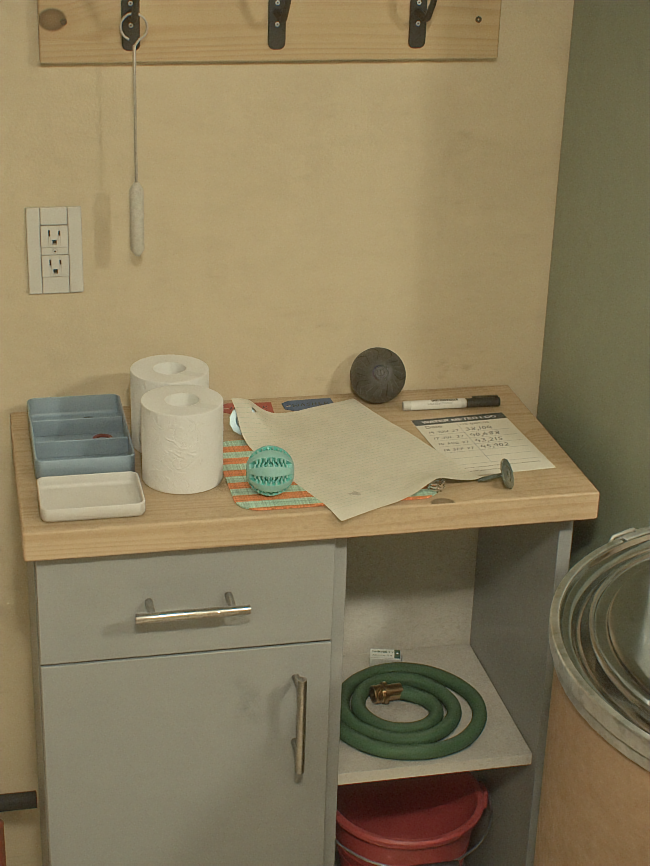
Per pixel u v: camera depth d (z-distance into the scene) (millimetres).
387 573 2345
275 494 1899
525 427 2127
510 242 2184
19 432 2061
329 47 2001
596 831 1570
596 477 2079
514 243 2186
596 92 2001
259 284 2130
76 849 2027
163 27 1947
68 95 1976
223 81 2010
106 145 2011
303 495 1912
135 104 1939
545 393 2248
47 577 1864
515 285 2212
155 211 2059
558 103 2119
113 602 1896
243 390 2186
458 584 2379
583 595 1732
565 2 2065
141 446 2008
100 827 2022
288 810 2075
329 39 1997
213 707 1986
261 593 1935
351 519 1892
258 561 1917
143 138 2017
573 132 2085
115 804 2012
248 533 1870
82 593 1882
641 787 1497
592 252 2046
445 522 1922
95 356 2120
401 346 2211
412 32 2013
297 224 2108
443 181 2128
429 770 2141
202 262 2100
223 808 2051
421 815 2423
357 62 2038
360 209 2118
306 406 2168
